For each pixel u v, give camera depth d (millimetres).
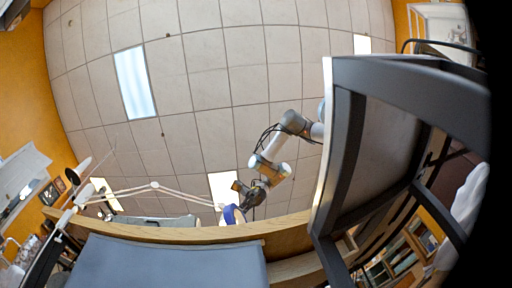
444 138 271
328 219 188
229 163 2991
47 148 2145
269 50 2259
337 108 144
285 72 2384
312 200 3534
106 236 350
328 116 163
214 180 3143
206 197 3325
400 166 200
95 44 2109
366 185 206
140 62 2289
